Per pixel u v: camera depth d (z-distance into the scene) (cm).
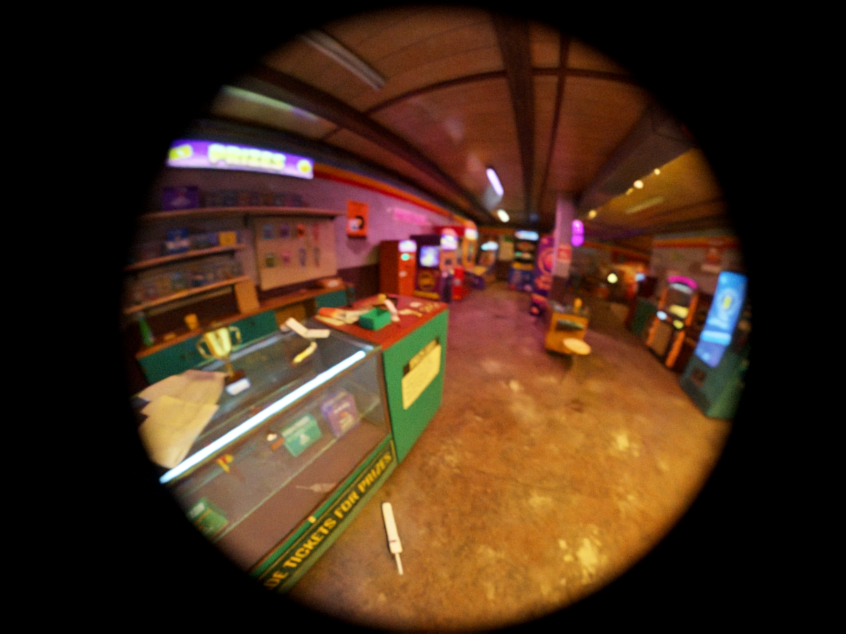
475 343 282.2
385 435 89.6
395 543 57.7
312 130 126.1
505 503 80.9
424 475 101.6
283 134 110.0
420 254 372.9
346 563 44.4
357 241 266.2
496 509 77.9
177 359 69.0
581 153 141.1
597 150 123.0
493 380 200.5
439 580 41.9
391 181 292.1
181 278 76.8
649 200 165.1
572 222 284.8
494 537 62.0
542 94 77.2
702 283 147.4
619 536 40.5
